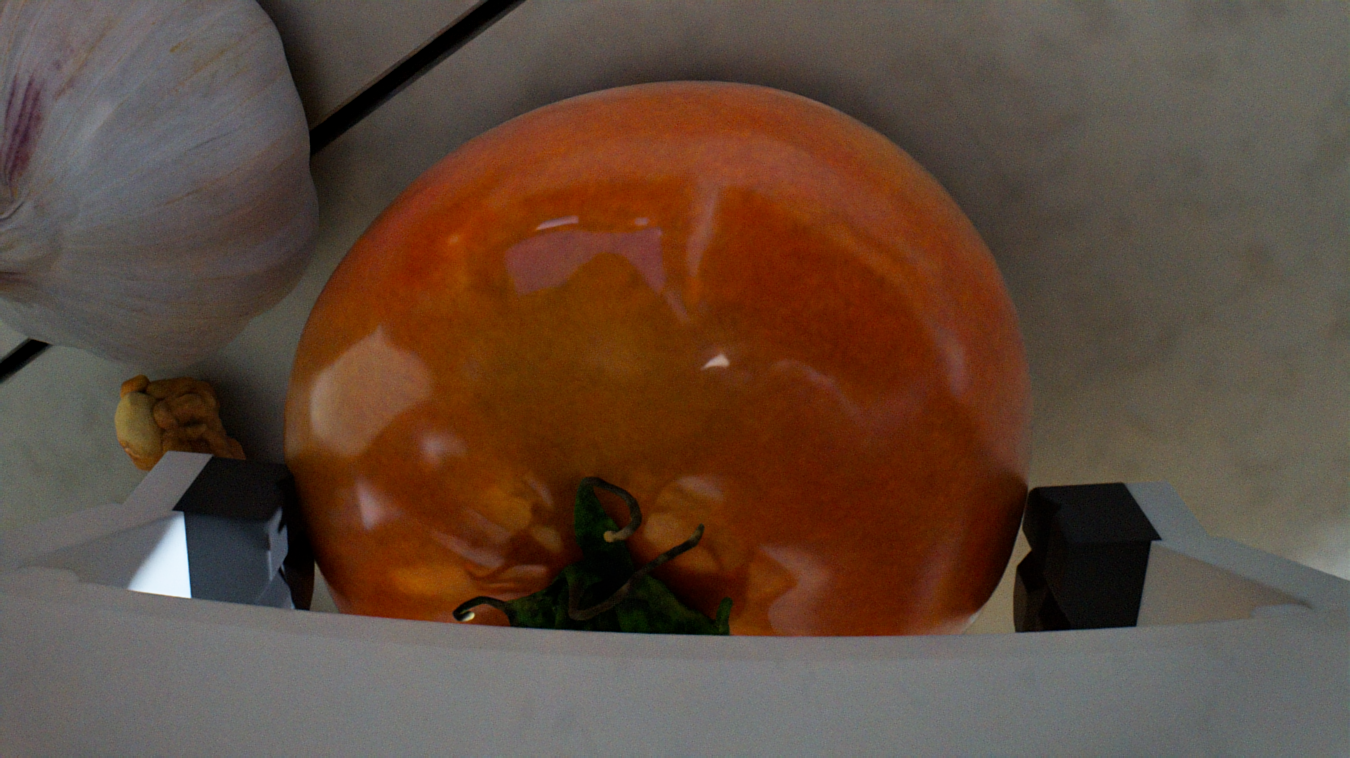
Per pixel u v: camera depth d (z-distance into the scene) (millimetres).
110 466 219
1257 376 171
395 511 133
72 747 78
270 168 162
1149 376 174
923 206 136
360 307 139
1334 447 171
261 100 164
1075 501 139
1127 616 130
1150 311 171
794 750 83
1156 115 165
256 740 82
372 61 186
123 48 156
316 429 139
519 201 134
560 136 139
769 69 174
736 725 86
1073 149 168
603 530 128
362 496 135
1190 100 163
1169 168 166
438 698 88
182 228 155
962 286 132
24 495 226
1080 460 180
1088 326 174
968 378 128
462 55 184
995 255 174
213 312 163
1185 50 162
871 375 124
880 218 131
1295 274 166
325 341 141
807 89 174
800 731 85
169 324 162
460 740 83
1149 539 129
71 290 156
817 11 171
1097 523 134
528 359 127
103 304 157
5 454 224
